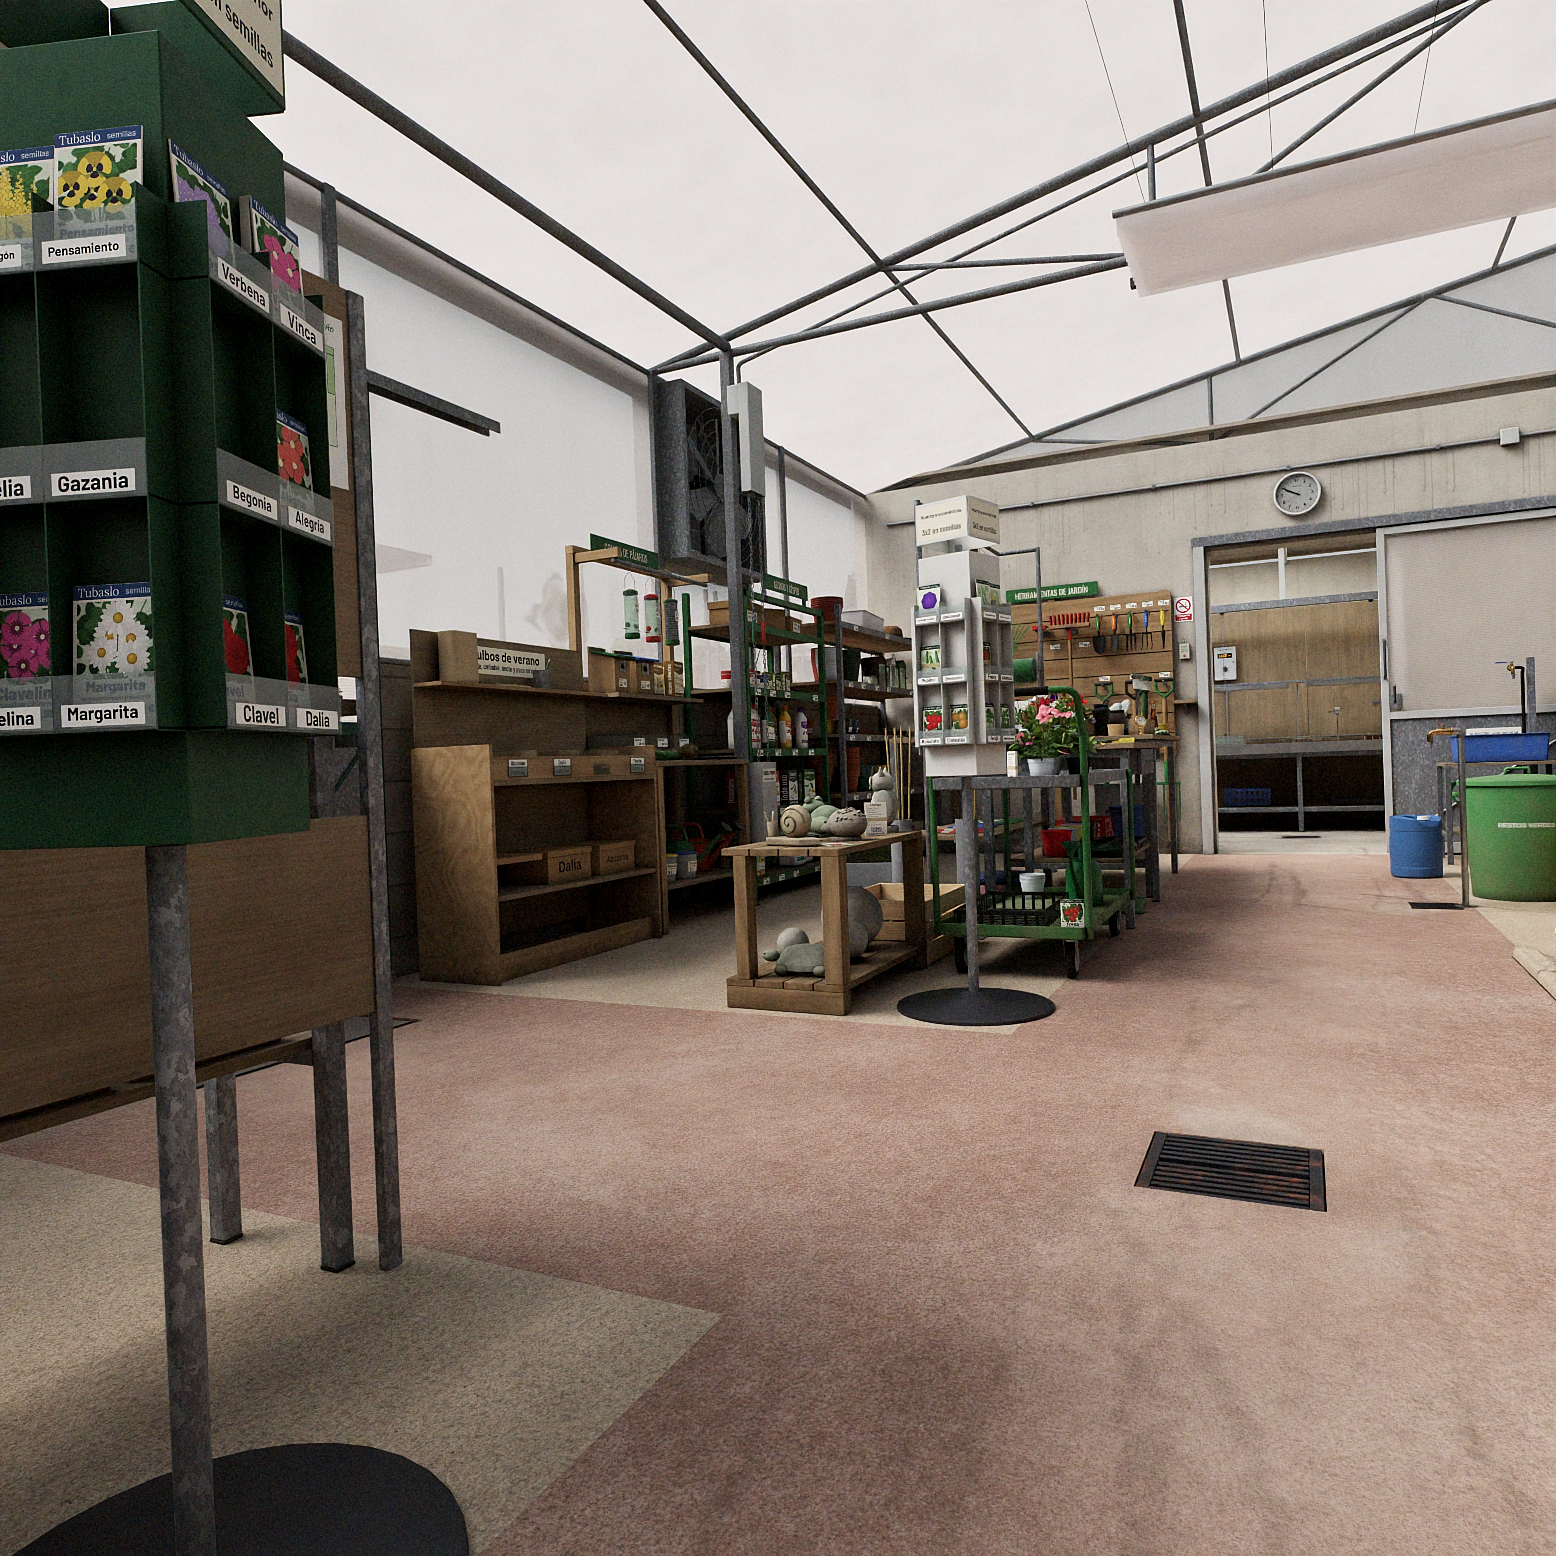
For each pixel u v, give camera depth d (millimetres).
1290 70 4516
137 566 859
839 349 6228
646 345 5708
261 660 941
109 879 1271
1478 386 6990
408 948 4132
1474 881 5116
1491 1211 1697
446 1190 1943
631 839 4841
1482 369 7061
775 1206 1819
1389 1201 1746
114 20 1043
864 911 3697
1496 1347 1316
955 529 3115
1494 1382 1246
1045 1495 1081
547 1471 1147
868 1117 2260
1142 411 8013
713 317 5565
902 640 7895
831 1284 1538
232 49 942
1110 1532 1026
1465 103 5071
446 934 3928
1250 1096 2303
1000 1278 1537
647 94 3895
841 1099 2388
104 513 862
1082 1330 1390
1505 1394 1222
